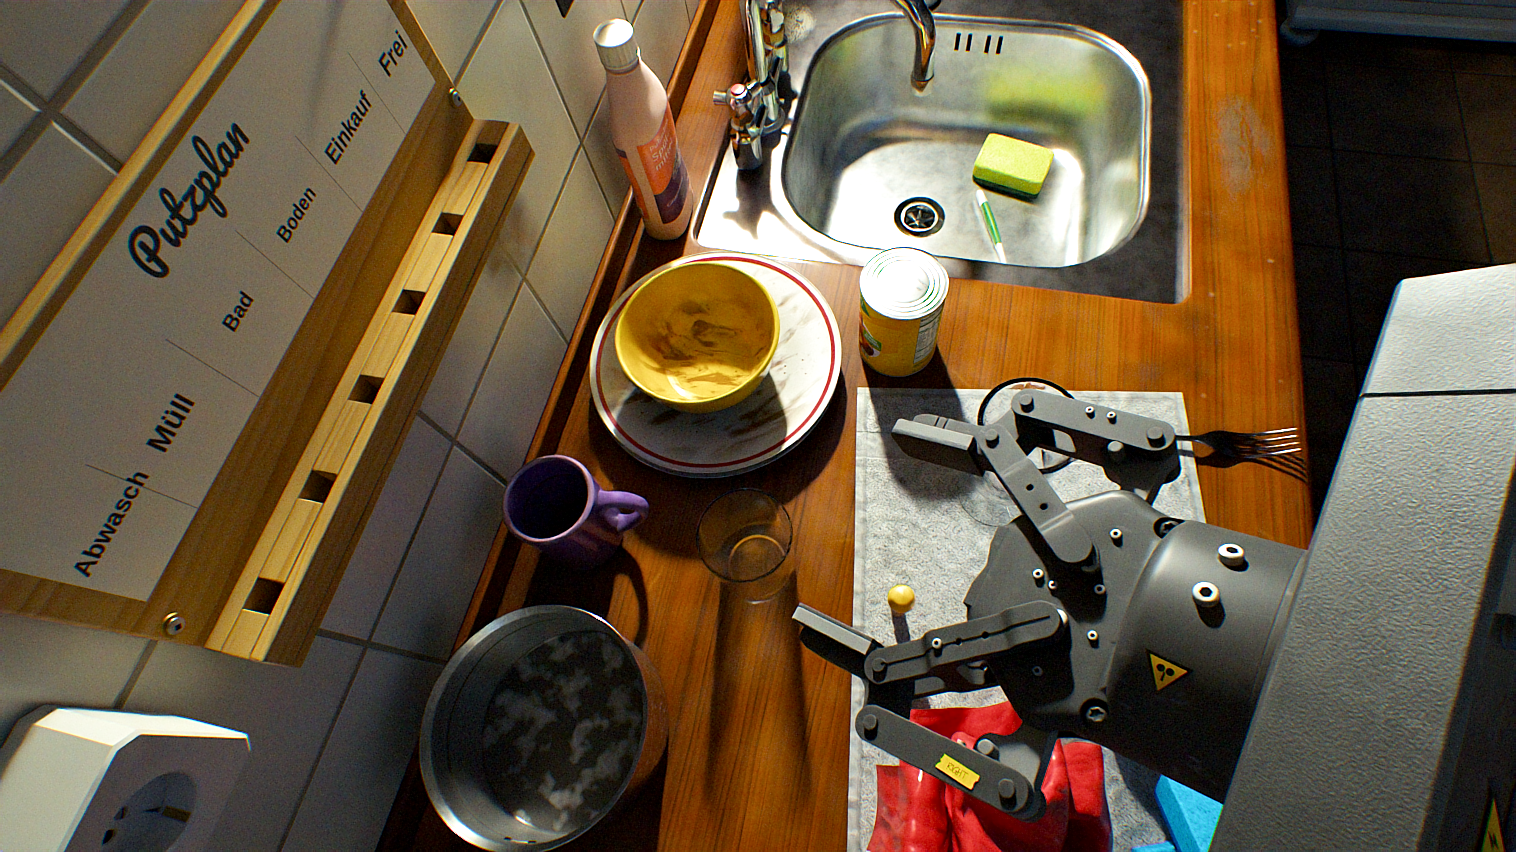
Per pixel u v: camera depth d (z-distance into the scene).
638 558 0.647
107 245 0.286
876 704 0.248
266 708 0.413
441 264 0.444
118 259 0.291
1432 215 1.806
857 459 0.665
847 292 0.745
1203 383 0.673
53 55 0.267
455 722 0.551
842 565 0.630
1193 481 0.632
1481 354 0.126
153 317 0.308
